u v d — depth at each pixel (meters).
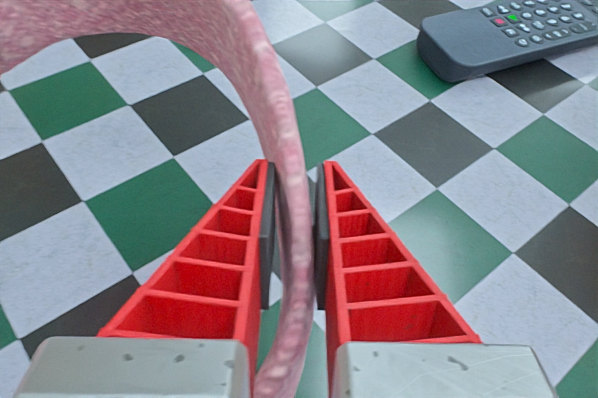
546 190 0.282
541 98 0.331
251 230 0.100
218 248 0.100
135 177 0.267
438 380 0.065
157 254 0.240
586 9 0.363
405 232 0.258
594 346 0.227
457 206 0.271
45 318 0.217
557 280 0.247
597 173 0.293
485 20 0.345
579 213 0.274
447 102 0.322
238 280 0.091
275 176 0.129
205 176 0.271
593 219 0.272
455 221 0.264
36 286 0.226
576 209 0.275
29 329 0.213
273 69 0.123
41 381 0.063
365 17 0.375
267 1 0.379
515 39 0.334
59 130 0.284
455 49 0.322
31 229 0.243
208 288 0.094
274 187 0.127
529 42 0.332
